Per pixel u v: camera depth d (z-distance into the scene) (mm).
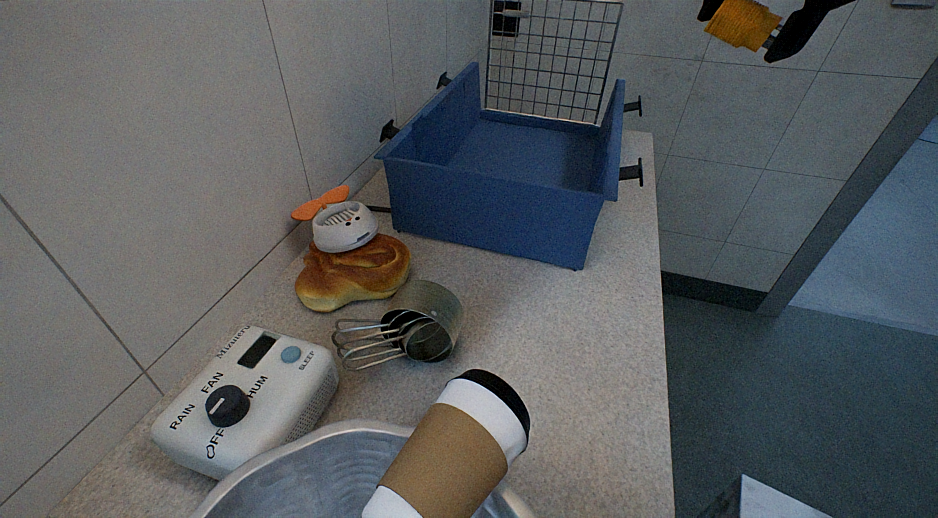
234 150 462
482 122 972
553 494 372
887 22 1087
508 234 591
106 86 330
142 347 406
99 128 331
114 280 367
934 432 1345
